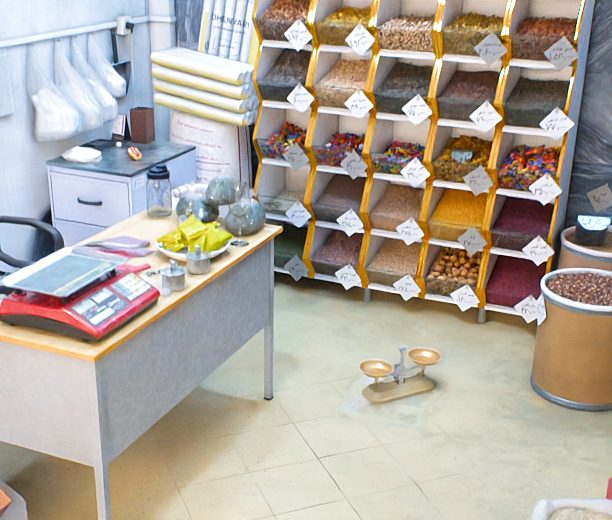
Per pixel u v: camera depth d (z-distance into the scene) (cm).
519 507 314.9
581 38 390.2
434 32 403.8
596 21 411.7
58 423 270.6
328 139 466.4
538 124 406.8
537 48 394.7
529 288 436.8
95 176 416.1
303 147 460.3
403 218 445.1
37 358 265.0
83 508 310.4
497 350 425.5
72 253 290.0
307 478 328.2
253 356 415.7
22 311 263.1
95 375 257.7
